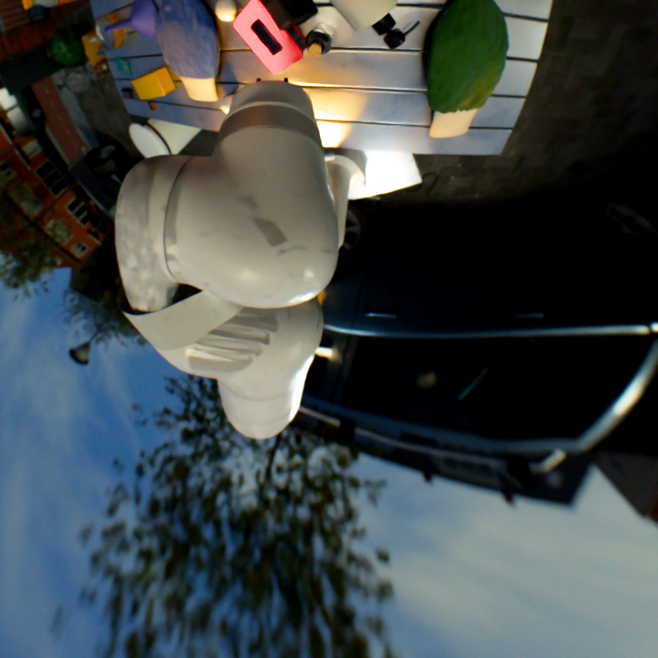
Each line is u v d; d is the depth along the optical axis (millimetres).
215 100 488
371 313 691
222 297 66
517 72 233
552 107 643
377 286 836
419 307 650
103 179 2227
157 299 67
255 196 83
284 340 72
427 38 286
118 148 2573
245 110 135
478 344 757
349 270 1025
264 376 59
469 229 947
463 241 885
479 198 1095
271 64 369
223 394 67
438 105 284
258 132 115
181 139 1127
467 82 250
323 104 410
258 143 108
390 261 950
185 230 72
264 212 78
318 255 67
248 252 65
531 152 795
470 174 1054
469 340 418
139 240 70
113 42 499
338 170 451
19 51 1735
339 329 682
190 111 562
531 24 192
